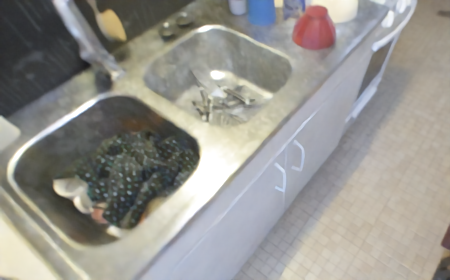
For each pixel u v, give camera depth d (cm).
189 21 79.2
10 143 59.0
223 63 90.6
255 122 62.0
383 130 169.2
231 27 80.2
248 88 89.6
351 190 148.6
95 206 61.9
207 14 83.7
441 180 151.4
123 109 71.0
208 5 86.7
